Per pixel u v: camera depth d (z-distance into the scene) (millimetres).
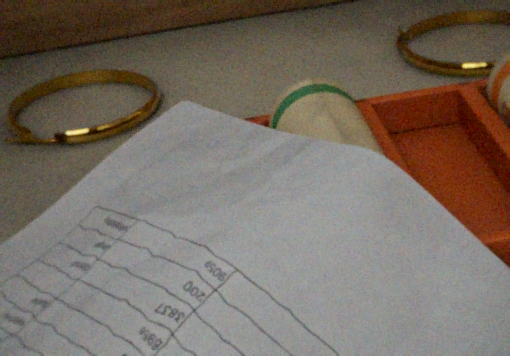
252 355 307
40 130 455
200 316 313
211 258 323
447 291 316
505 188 370
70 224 374
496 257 321
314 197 328
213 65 489
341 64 477
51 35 518
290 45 499
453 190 373
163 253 333
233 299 315
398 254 319
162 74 487
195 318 313
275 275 317
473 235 323
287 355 307
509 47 475
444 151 395
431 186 376
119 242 349
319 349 307
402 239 320
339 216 322
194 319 313
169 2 520
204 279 318
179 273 321
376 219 321
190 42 513
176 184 361
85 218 372
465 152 393
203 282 317
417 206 324
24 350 331
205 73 483
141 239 344
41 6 512
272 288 315
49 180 420
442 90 405
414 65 467
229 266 320
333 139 350
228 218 335
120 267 338
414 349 307
